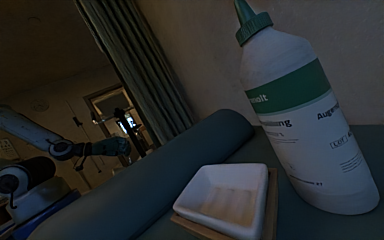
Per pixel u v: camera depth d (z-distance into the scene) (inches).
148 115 30.86
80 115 106.23
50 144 20.13
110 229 7.85
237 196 6.43
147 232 8.37
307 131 4.21
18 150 91.93
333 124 4.04
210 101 26.27
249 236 3.79
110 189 9.46
